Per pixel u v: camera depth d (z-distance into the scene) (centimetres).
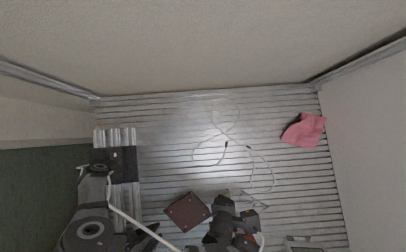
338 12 28.3
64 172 85.4
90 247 19.7
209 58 42.0
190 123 60.5
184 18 26.9
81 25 26.8
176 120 61.8
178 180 58.9
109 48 34.0
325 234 56.8
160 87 63.5
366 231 49.0
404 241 39.4
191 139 59.8
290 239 55.8
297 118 60.8
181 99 61.5
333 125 56.4
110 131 57.0
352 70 46.2
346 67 46.7
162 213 57.6
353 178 51.1
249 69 51.7
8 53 33.1
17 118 64.5
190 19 27.3
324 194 58.7
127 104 61.2
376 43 40.6
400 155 38.1
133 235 38.1
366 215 48.3
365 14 29.3
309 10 27.2
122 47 34.0
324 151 60.0
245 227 38.9
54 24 26.1
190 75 53.0
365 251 50.1
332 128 57.0
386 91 39.3
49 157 78.3
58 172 82.0
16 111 64.4
